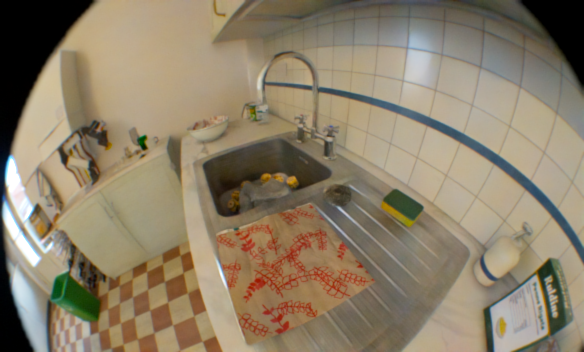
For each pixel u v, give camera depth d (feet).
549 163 0.417
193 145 2.580
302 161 2.285
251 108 3.004
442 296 0.889
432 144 1.283
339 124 2.160
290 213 1.414
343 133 2.179
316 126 1.990
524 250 0.759
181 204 3.944
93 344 1.853
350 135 2.094
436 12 0.521
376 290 0.988
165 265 4.216
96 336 2.091
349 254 1.157
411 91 1.192
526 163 0.607
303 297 0.958
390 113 1.494
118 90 2.000
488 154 0.870
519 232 0.546
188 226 1.319
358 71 1.510
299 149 2.237
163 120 3.316
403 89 1.243
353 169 1.876
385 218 1.400
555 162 0.362
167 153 3.069
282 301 0.938
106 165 2.795
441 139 1.188
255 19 1.312
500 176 0.846
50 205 1.481
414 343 0.732
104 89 1.678
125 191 2.788
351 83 1.673
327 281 1.025
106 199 2.512
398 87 1.271
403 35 0.900
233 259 1.107
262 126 2.981
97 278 3.428
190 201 1.542
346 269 1.078
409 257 1.138
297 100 2.653
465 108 0.878
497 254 0.761
